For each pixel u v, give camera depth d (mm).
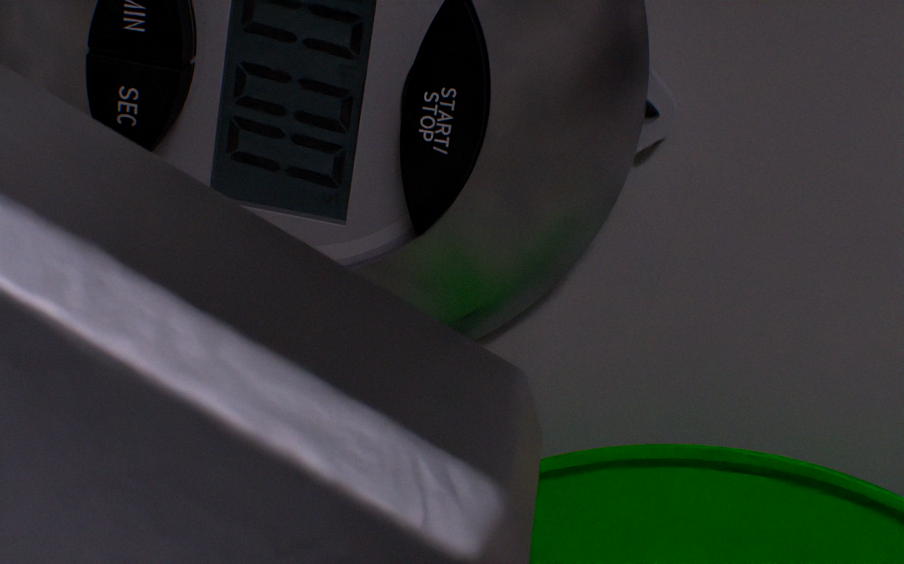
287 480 51
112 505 52
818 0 280
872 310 293
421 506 51
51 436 51
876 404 297
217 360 51
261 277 56
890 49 280
